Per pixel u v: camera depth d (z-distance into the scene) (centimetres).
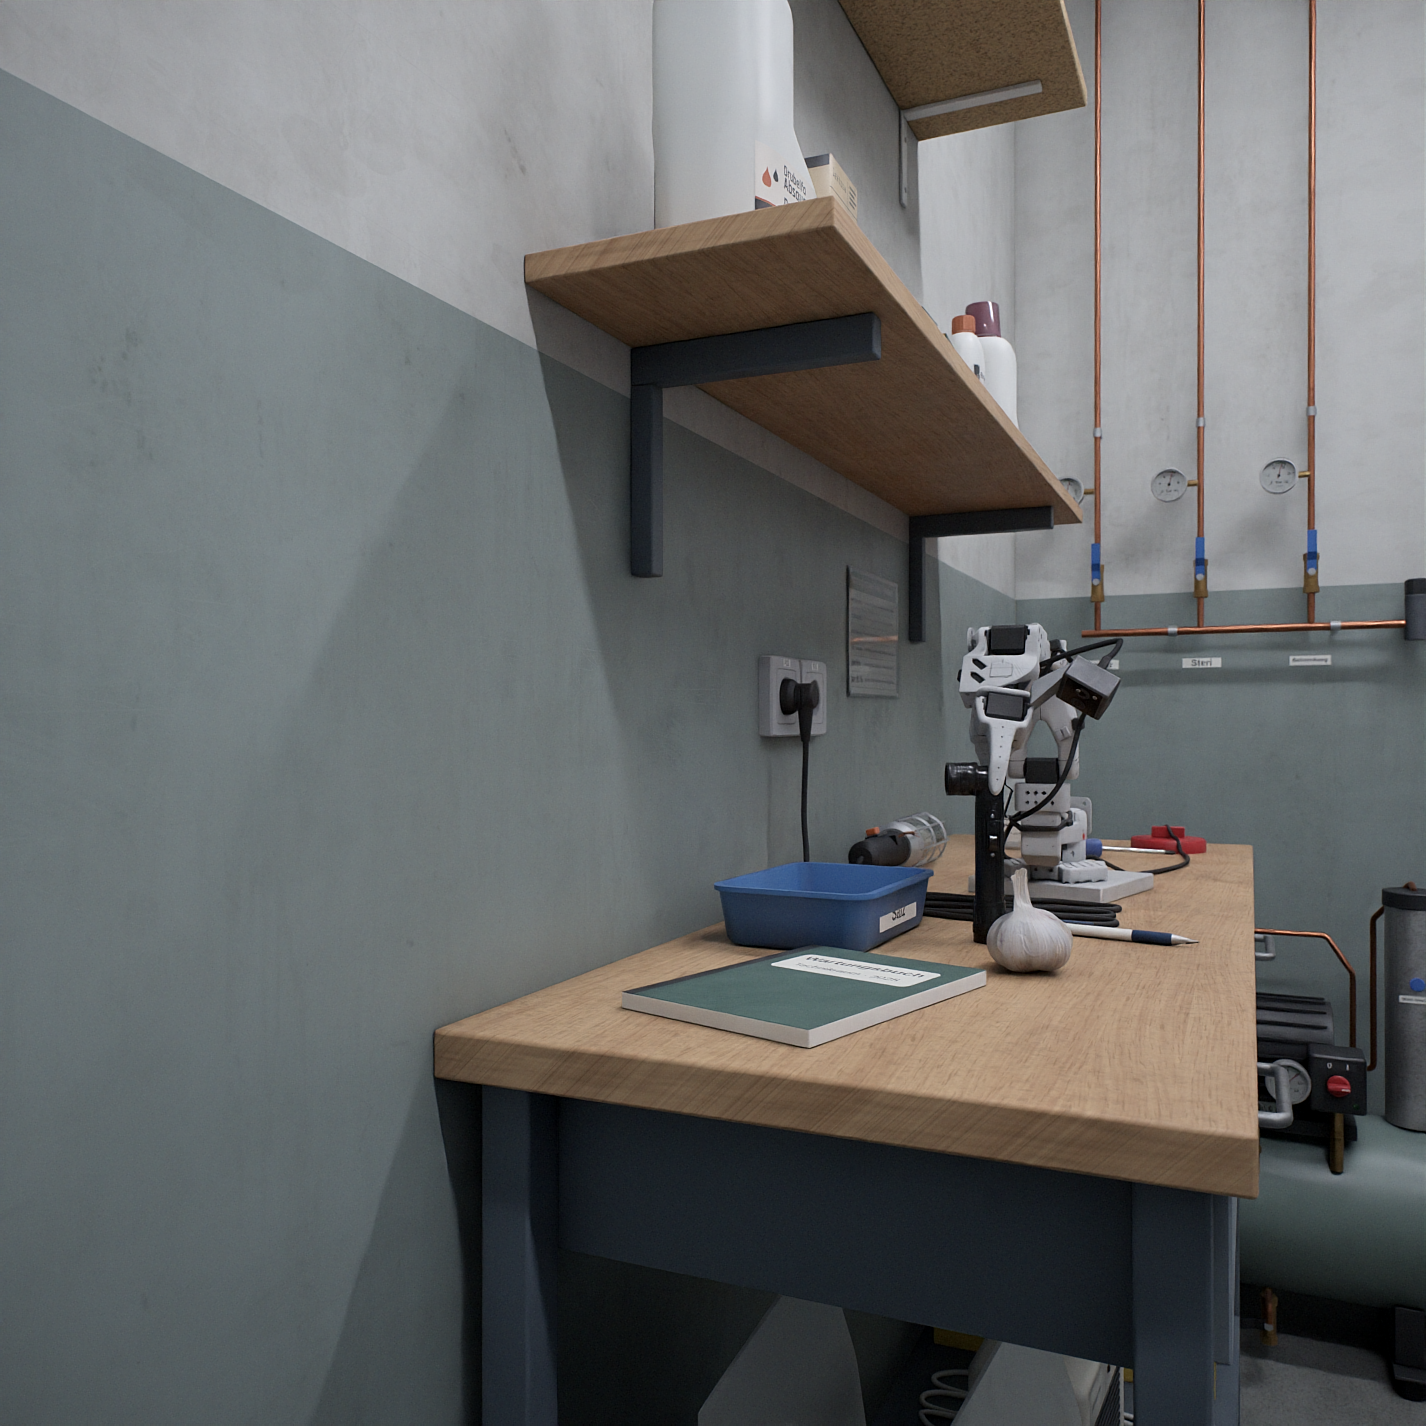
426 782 70.5
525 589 80.1
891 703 162.0
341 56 64.1
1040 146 245.6
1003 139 235.7
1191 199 233.7
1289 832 226.8
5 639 46.7
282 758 60.0
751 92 78.9
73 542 49.4
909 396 107.8
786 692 119.6
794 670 123.6
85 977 49.9
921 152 177.0
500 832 77.4
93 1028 50.3
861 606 148.9
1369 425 221.2
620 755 92.2
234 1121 57.2
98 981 50.5
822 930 93.1
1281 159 227.2
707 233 74.4
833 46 139.6
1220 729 231.7
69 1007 49.2
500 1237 71.4
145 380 52.6
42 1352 48.2
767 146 79.9
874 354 86.0
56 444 48.7
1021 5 141.7
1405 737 218.9
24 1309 47.5
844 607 143.3
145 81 52.7
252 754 58.2
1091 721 241.6
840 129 142.0
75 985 49.5
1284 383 227.0
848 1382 92.3
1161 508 236.1
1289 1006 199.9
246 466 57.9
